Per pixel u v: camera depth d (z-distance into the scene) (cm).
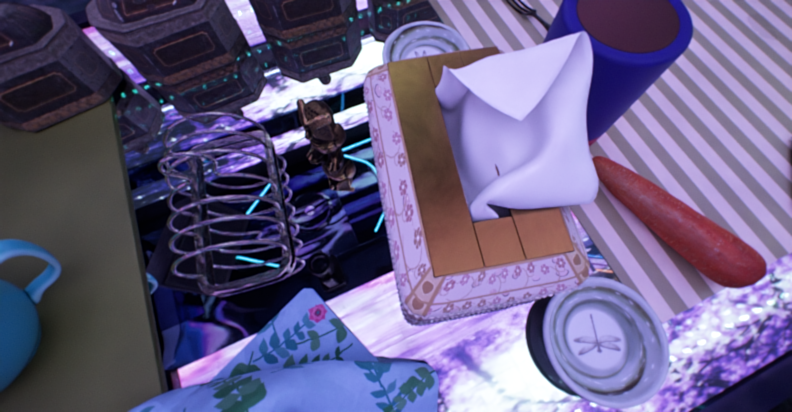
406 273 22.3
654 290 30.3
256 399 20.2
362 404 23.0
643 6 25.7
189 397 22.7
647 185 30.6
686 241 28.9
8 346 24.4
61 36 32.4
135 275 30.8
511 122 22.5
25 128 35.5
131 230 32.3
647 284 30.5
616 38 24.6
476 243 21.3
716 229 28.2
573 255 21.5
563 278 22.0
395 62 26.5
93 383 27.7
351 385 22.8
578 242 22.4
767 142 35.7
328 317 29.1
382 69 27.1
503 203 20.8
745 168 34.6
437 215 22.0
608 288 28.7
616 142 35.8
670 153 35.3
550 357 26.4
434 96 25.4
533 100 19.1
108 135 36.2
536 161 19.7
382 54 37.5
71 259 31.4
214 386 22.4
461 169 26.1
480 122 23.7
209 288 29.9
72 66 33.8
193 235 31.1
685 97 37.8
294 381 21.5
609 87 26.0
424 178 22.9
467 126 24.7
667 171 34.5
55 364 28.2
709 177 34.3
